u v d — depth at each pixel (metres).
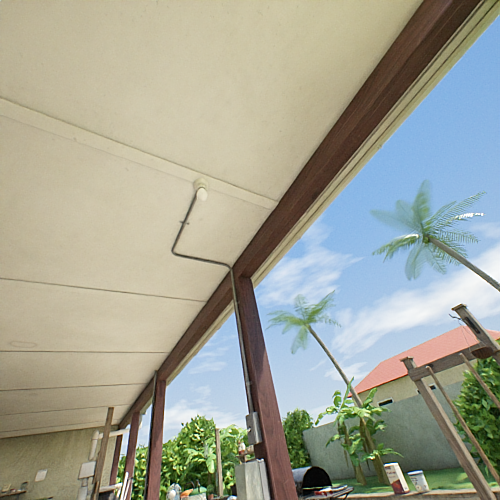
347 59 0.999
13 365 2.462
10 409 3.424
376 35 0.956
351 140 1.110
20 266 1.510
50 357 2.476
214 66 0.937
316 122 1.170
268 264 1.935
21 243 1.385
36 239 1.383
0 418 3.641
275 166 1.307
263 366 1.360
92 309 1.985
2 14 0.748
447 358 1.893
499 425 5.438
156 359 3.015
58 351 2.409
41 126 0.973
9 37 0.786
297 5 0.851
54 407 3.710
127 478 3.653
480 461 5.619
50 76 0.874
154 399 3.072
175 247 1.606
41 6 0.750
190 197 1.357
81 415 4.322
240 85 1.000
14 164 1.070
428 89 1.195
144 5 0.786
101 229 1.411
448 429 1.812
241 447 3.879
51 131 0.992
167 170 1.205
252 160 1.258
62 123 0.979
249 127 1.131
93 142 1.051
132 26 0.817
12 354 2.274
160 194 1.310
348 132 1.091
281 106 1.088
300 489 2.391
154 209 1.374
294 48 0.940
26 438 4.631
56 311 1.918
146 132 1.069
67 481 4.530
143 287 1.889
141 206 1.344
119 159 1.134
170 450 9.314
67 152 1.072
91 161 1.119
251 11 0.842
